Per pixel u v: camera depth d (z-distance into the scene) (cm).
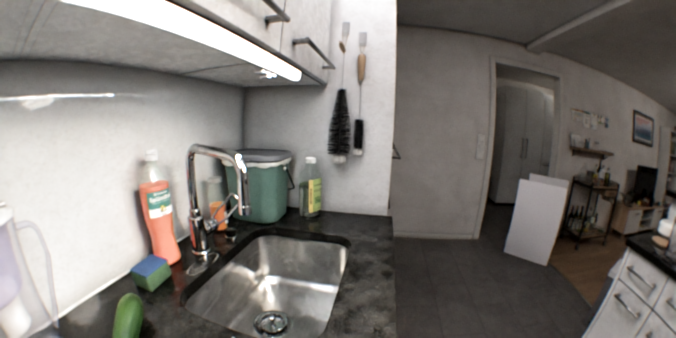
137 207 43.5
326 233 73.4
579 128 212.7
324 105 86.6
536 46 191.1
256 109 90.7
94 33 16.7
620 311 40.2
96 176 31.6
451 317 137.7
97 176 31.9
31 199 15.1
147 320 27.3
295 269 77.6
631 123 187.4
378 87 82.8
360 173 88.8
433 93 239.5
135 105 40.9
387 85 82.2
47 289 14.7
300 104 87.8
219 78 65.6
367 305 41.8
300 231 74.3
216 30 26.5
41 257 15.4
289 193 94.3
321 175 91.1
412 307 152.4
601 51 141.7
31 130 14.8
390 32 78.6
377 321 37.3
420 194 259.2
